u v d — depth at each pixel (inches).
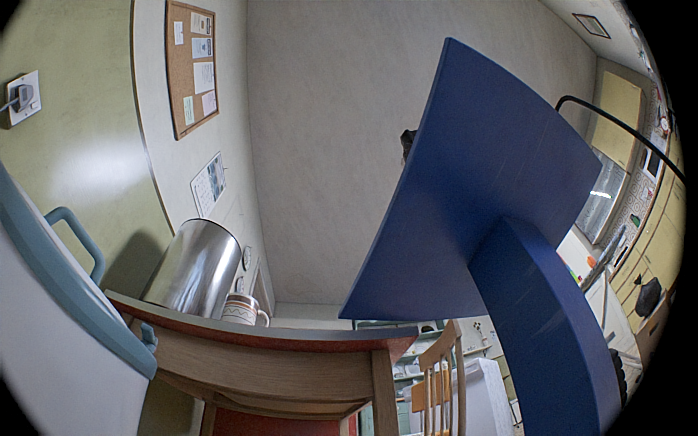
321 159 77.53
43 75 5.95
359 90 64.54
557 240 11.59
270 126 71.08
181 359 14.19
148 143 24.53
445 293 13.86
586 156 7.62
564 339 4.27
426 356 31.06
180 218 34.25
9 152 4.34
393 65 59.59
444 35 52.21
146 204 25.18
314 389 13.75
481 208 9.92
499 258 9.66
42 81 6.10
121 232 20.15
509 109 7.10
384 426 10.71
